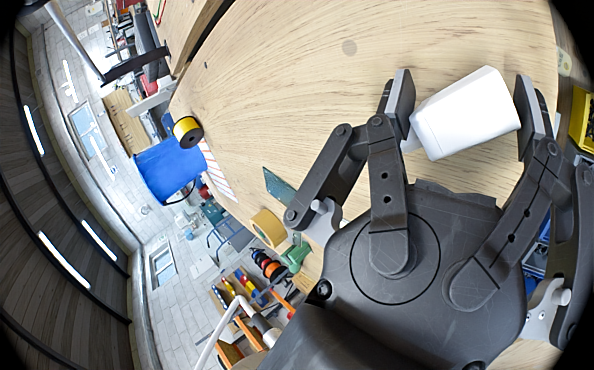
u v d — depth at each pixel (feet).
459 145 0.216
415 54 0.285
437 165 0.391
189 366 4.862
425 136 0.259
